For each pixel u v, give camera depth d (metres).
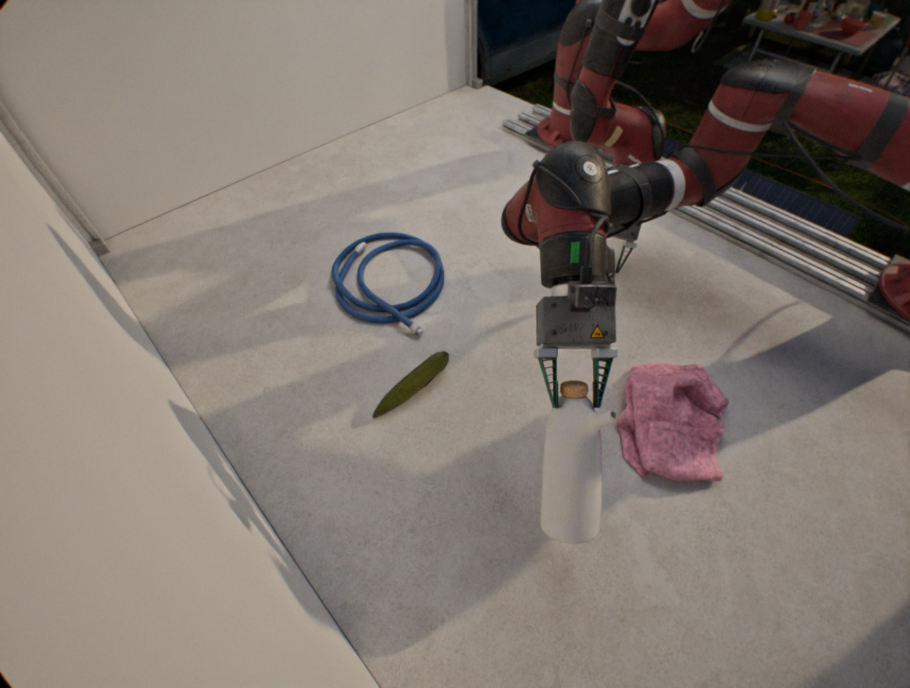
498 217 1.132
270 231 1.110
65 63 0.869
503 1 2.840
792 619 0.585
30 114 0.875
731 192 1.140
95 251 1.047
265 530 0.596
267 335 0.903
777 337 0.884
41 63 0.843
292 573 0.556
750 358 0.853
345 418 0.785
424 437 0.761
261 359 0.866
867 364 0.840
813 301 0.943
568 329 0.530
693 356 0.858
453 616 0.597
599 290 0.464
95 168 1.005
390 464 0.732
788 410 0.782
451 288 0.978
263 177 1.262
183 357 0.871
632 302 0.947
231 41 1.050
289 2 1.087
